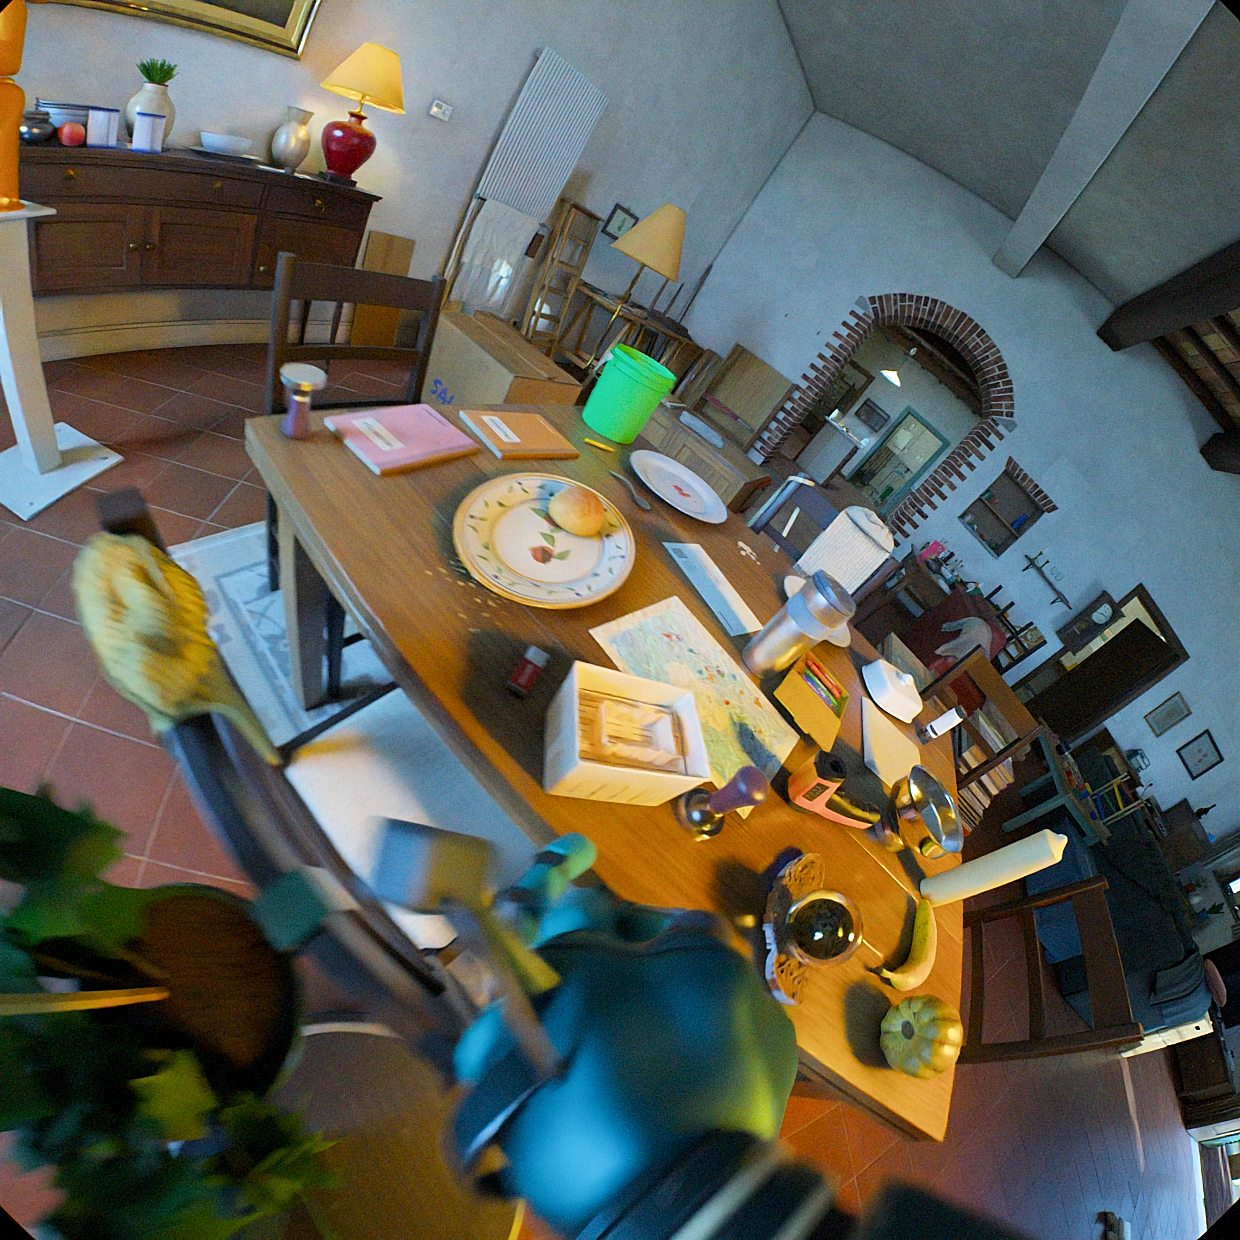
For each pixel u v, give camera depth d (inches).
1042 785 112.40
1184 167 31.69
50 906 2.95
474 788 24.61
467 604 19.21
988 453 141.77
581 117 77.35
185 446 48.24
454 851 3.14
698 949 3.78
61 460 33.85
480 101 62.92
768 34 78.33
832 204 135.66
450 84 56.00
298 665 32.63
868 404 312.18
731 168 126.94
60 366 40.75
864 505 317.17
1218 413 76.24
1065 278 99.74
